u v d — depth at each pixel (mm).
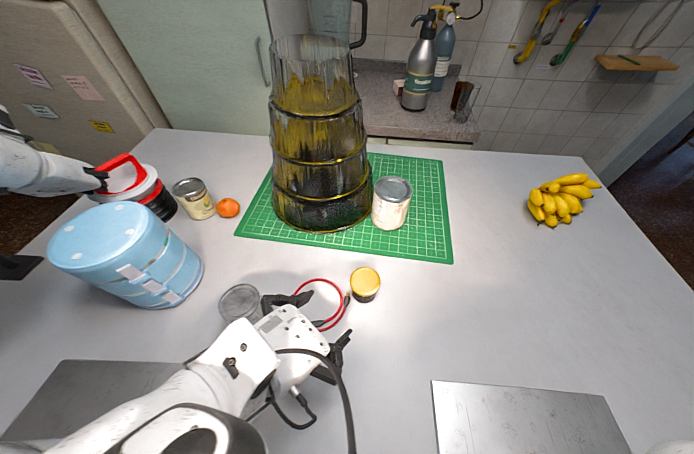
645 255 726
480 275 663
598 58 1269
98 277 442
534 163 973
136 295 511
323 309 590
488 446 445
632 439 474
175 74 929
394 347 546
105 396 469
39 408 458
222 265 650
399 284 638
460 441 447
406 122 1057
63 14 755
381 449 445
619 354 560
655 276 685
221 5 770
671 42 1242
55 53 824
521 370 530
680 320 615
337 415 471
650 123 1452
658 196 2198
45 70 866
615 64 1205
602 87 1391
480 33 1239
